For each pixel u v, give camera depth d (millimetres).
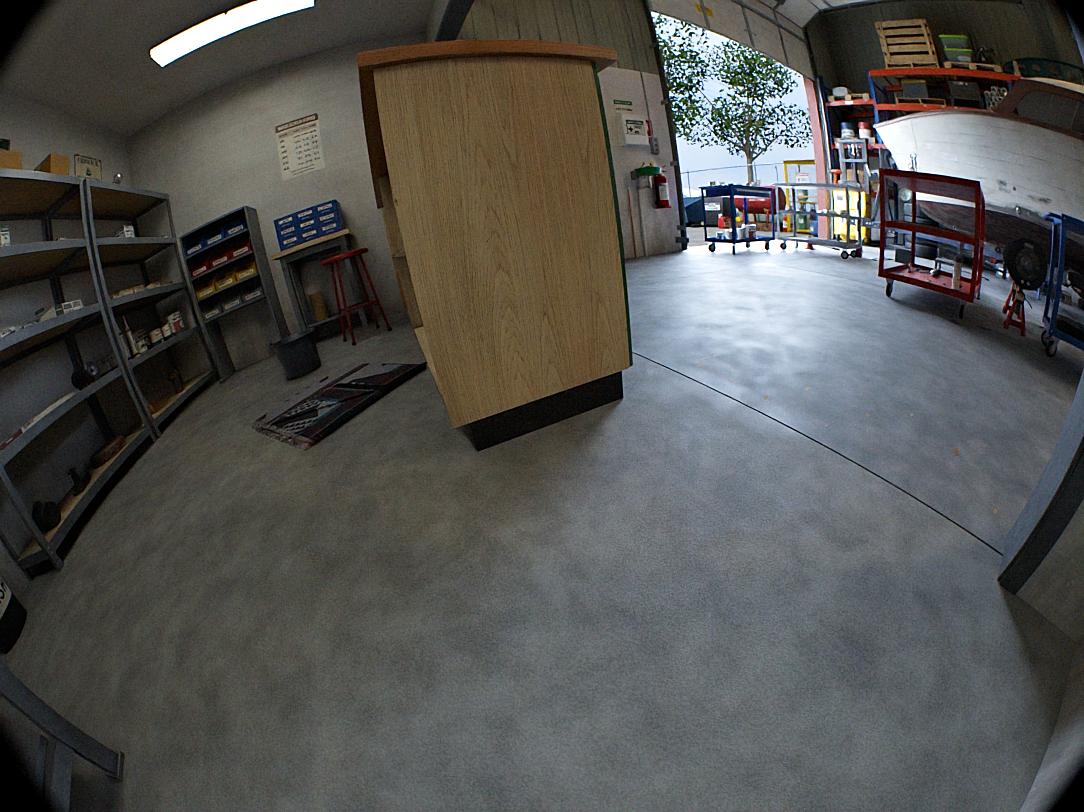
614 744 301
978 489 414
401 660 430
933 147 1899
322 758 269
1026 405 523
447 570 587
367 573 589
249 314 2485
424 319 731
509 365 854
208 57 1046
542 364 889
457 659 432
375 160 1146
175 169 1612
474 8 2122
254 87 1668
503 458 873
